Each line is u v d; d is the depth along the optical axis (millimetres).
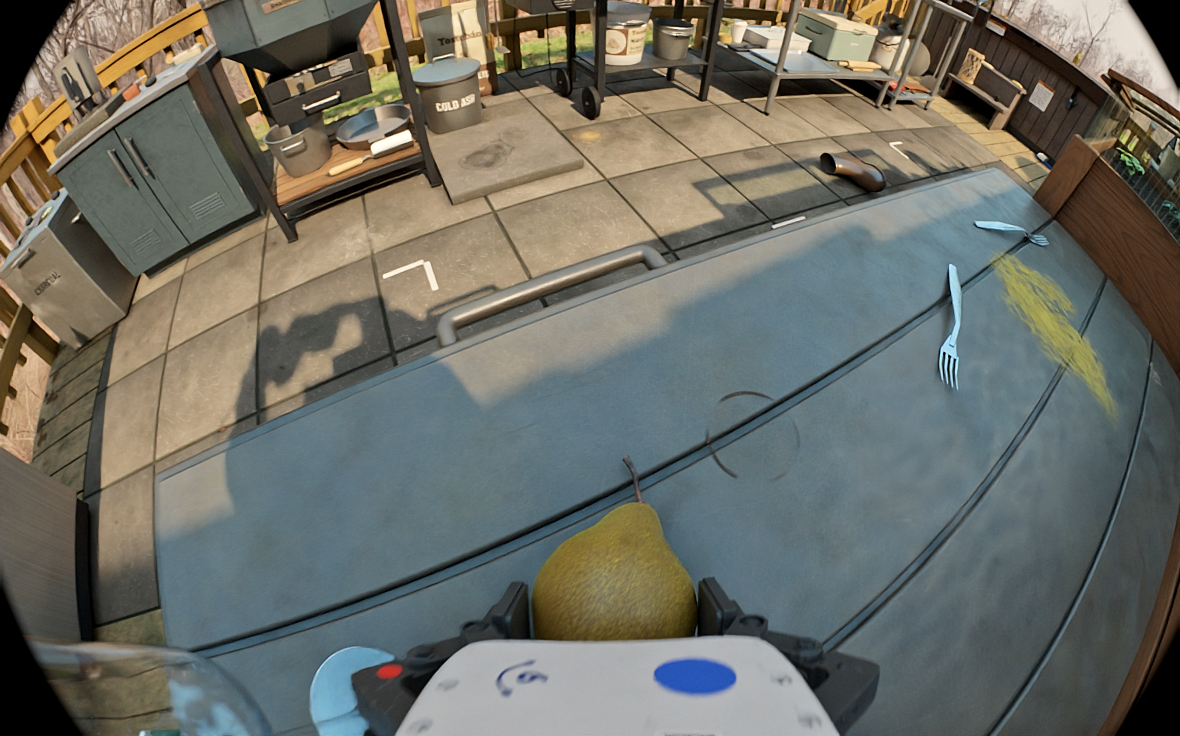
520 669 93
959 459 262
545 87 1970
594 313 328
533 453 265
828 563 227
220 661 171
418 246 1274
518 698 78
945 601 205
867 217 418
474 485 252
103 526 692
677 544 236
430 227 1326
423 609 210
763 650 99
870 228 407
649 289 343
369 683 97
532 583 222
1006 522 231
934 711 166
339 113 2638
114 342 1049
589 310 329
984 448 266
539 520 242
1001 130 2483
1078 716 127
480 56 1722
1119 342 342
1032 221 474
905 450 267
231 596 196
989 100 2251
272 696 167
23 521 395
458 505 245
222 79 1082
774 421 281
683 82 2065
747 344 315
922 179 1697
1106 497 229
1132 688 132
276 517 230
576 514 251
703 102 1919
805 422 280
